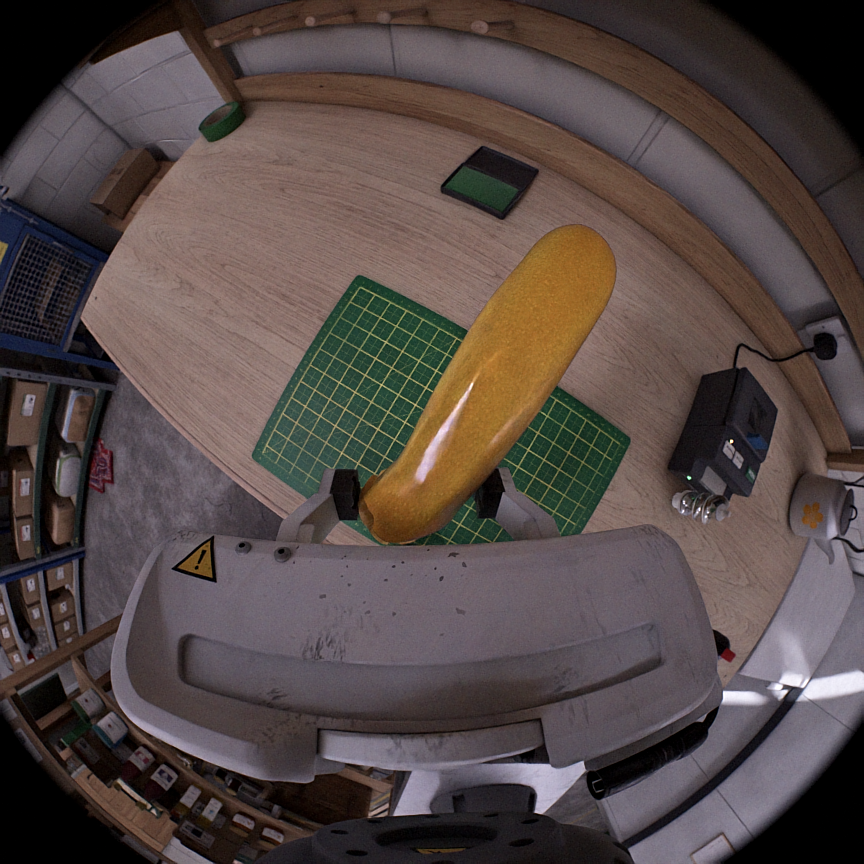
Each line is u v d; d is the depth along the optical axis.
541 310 0.099
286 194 0.404
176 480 1.322
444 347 0.395
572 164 0.360
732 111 0.104
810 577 0.419
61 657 0.344
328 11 0.150
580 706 0.054
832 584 0.413
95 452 1.320
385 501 0.121
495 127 0.358
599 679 0.061
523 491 0.393
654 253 0.393
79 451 1.209
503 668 0.067
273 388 0.403
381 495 0.122
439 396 0.112
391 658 0.066
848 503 0.230
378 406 0.397
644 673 0.058
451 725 0.053
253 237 0.405
